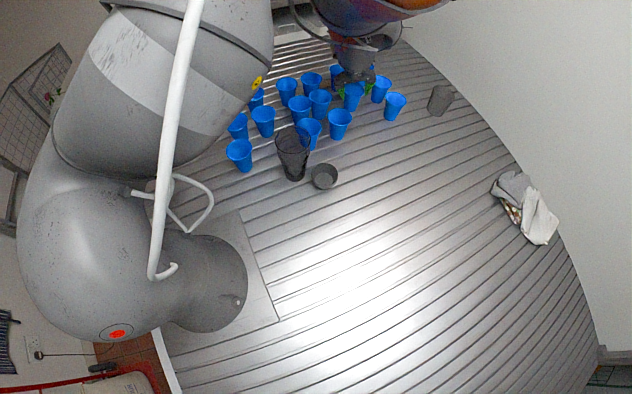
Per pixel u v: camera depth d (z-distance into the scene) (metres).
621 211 0.341
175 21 0.095
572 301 0.497
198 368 0.461
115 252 0.168
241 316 0.506
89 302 0.141
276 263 0.586
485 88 0.730
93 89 0.098
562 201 0.564
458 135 0.754
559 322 0.475
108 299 0.154
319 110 0.708
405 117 0.775
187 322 0.401
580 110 0.405
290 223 0.628
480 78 0.730
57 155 0.132
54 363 0.673
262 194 0.648
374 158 0.711
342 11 0.230
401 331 0.507
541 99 0.526
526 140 0.646
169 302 0.239
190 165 0.685
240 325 0.497
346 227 0.613
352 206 0.637
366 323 0.517
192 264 0.334
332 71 0.776
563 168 0.530
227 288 0.455
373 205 0.652
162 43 0.097
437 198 0.650
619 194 0.341
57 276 0.125
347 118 0.679
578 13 0.267
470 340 0.486
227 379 0.455
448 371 0.457
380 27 0.312
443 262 0.575
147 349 1.079
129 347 1.070
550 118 0.521
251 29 0.123
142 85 0.105
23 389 0.332
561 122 0.486
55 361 0.687
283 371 0.470
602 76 0.292
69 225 0.141
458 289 0.544
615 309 0.358
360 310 0.530
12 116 0.783
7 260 0.628
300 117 0.694
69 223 0.141
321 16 0.286
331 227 0.613
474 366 0.456
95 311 0.145
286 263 0.574
